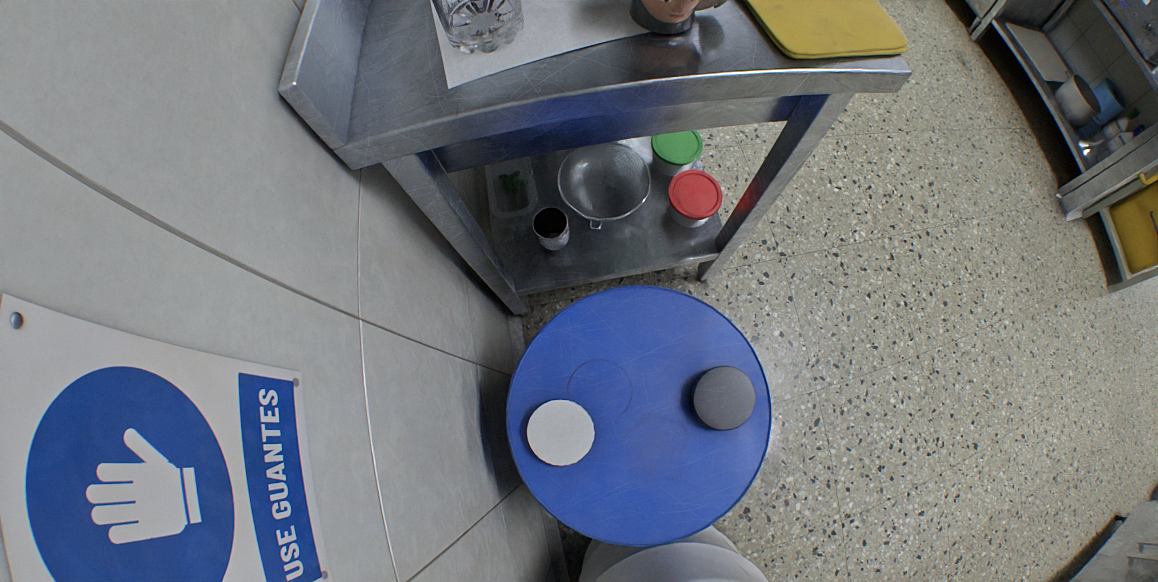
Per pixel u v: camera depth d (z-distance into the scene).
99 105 0.103
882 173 1.303
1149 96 0.865
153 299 0.139
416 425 0.436
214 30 0.182
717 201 0.911
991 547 0.896
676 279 1.202
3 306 0.055
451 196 0.532
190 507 0.128
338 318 0.326
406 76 0.360
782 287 1.189
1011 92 1.468
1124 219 1.025
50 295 0.079
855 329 1.146
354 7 0.357
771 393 1.102
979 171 1.314
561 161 1.035
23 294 0.066
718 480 0.536
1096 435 0.958
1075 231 1.234
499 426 0.806
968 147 1.348
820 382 1.105
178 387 0.144
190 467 0.137
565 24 0.372
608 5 0.380
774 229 1.243
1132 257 1.001
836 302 1.172
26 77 0.058
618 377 0.581
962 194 1.281
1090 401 1.006
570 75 0.353
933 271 1.194
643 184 0.967
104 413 0.096
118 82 0.113
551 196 1.007
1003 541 0.895
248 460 0.181
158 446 0.122
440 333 0.587
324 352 0.294
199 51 0.171
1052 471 0.946
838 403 1.085
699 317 0.603
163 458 0.122
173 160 0.158
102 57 0.099
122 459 0.099
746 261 1.214
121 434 0.103
